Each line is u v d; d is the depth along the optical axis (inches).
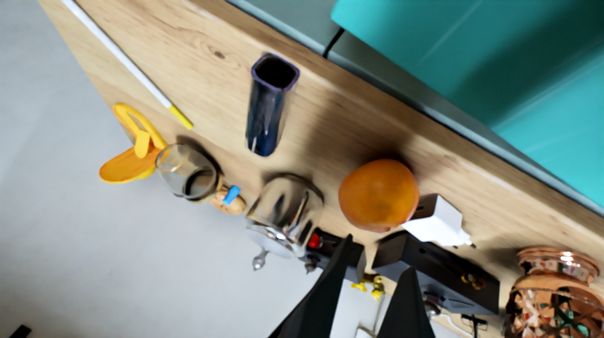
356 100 7.78
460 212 9.65
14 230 18.24
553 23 3.36
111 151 22.27
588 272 8.51
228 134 12.82
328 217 15.33
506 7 3.44
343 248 6.18
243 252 21.44
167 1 7.97
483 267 12.00
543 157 4.85
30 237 18.30
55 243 18.51
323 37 8.34
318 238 16.55
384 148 8.79
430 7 3.81
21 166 20.06
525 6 3.36
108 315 17.54
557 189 8.42
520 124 4.56
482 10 3.58
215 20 7.76
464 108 4.78
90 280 18.11
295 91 8.55
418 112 8.19
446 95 4.74
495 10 3.52
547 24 3.40
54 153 21.06
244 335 18.99
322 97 8.23
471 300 11.32
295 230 11.60
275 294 20.69
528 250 9.41
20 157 20.31
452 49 4.11
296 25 8.26
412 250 11.75
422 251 11.99
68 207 19.67
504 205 8.41
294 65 7.75
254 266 11.84
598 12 3.12
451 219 9.18
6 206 18.72
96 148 22.06
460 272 11.79
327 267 6.60
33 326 16.39
